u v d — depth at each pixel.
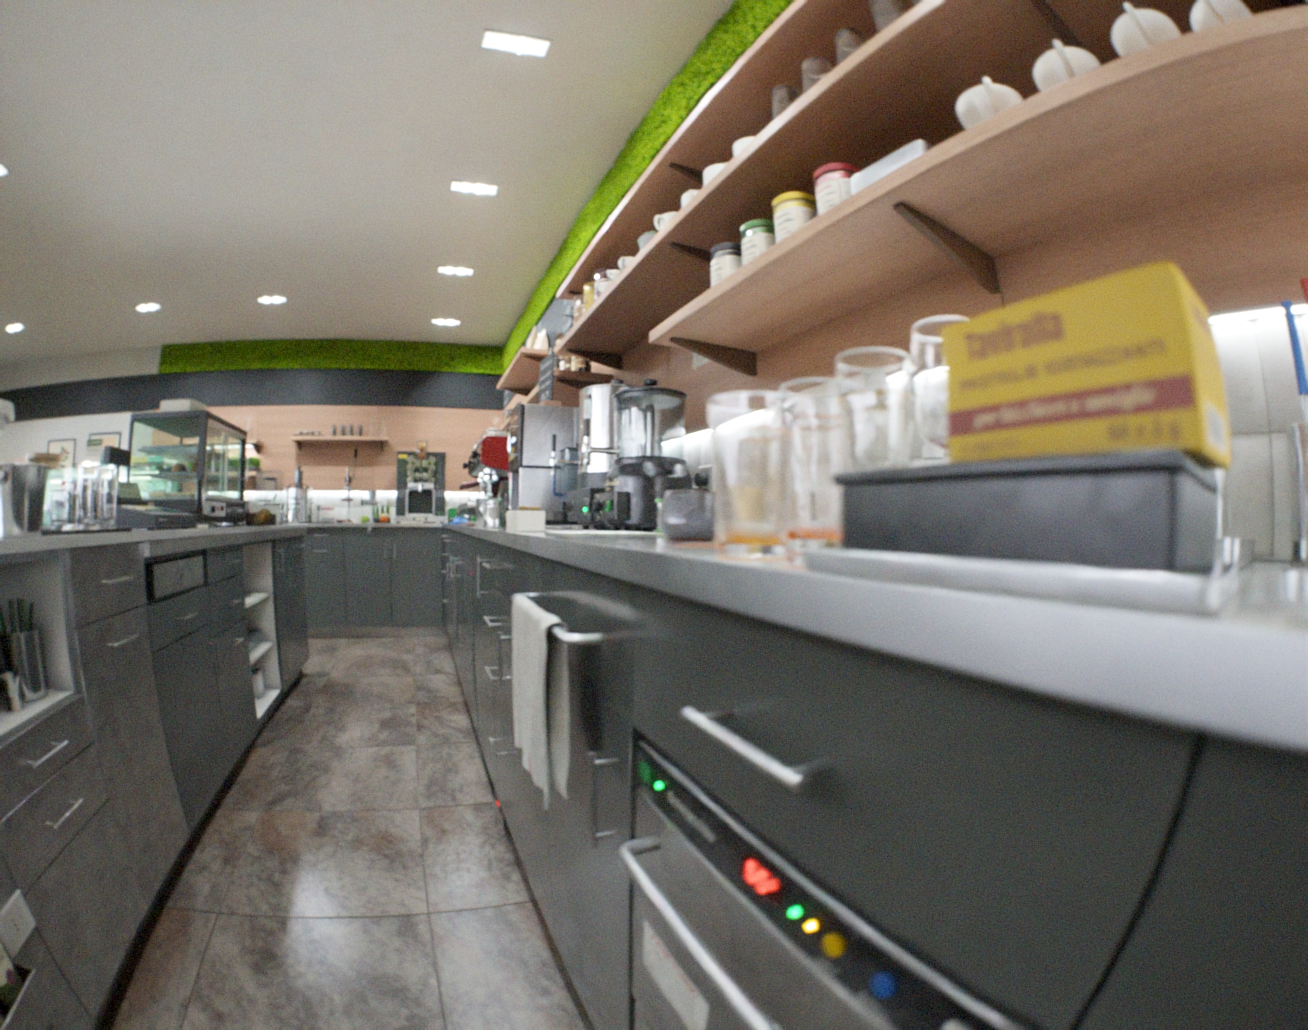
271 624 2.426
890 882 0.222
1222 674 0.087
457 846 1.481
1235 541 0.222
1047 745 0.158
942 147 0.466
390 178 2.189
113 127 1.084
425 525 4.439
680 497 0.712
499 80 1.593
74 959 0.380
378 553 4.306
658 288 1.506
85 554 0.758
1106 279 0.138
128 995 0.500
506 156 2.139
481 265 3.344
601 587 0.632
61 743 0.567
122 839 0.690
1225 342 0.354
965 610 0.181
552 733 0.657
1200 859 0.087
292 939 0.910
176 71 0.988
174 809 1.022
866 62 0.545
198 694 1.347
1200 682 0.094
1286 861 0.055
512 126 1.909
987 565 0.179
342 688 2.925
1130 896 0.109
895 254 0.728
